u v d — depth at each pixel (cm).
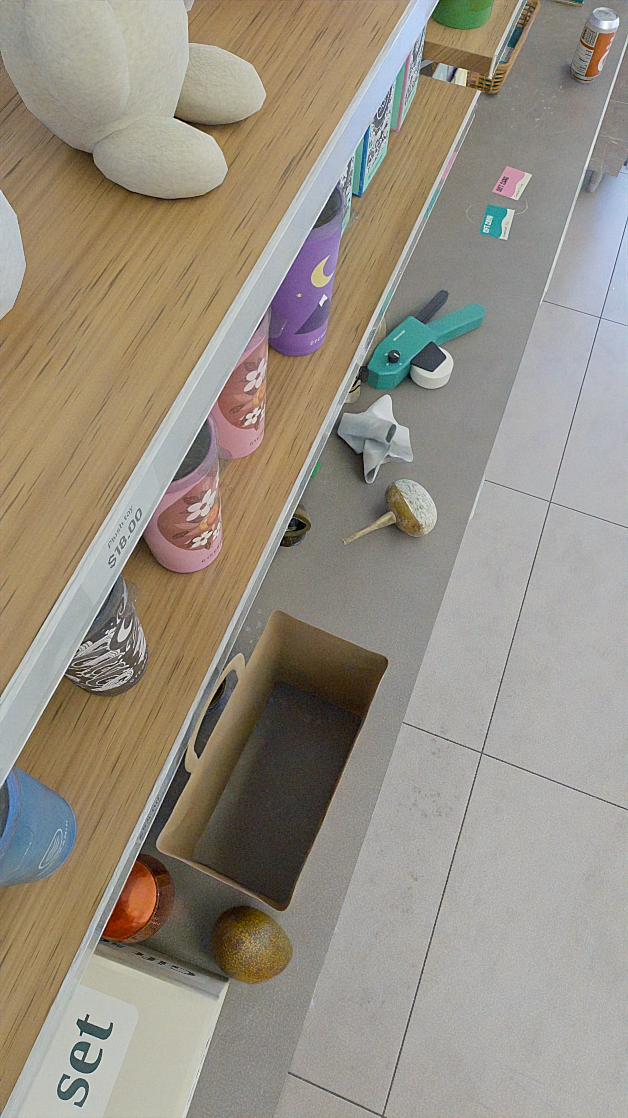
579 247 260.7
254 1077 75.9
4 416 32.5
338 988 156.9
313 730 92.1
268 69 44.4
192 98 39.8
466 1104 148.6
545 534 208.1
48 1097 59.4
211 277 36.6
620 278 254.5
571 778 178.1
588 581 202.0
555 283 252.4
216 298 36.0
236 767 89.8
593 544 207.2
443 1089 149.6
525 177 140.4
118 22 32.7
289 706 93.4
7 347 34.2
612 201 272.2
